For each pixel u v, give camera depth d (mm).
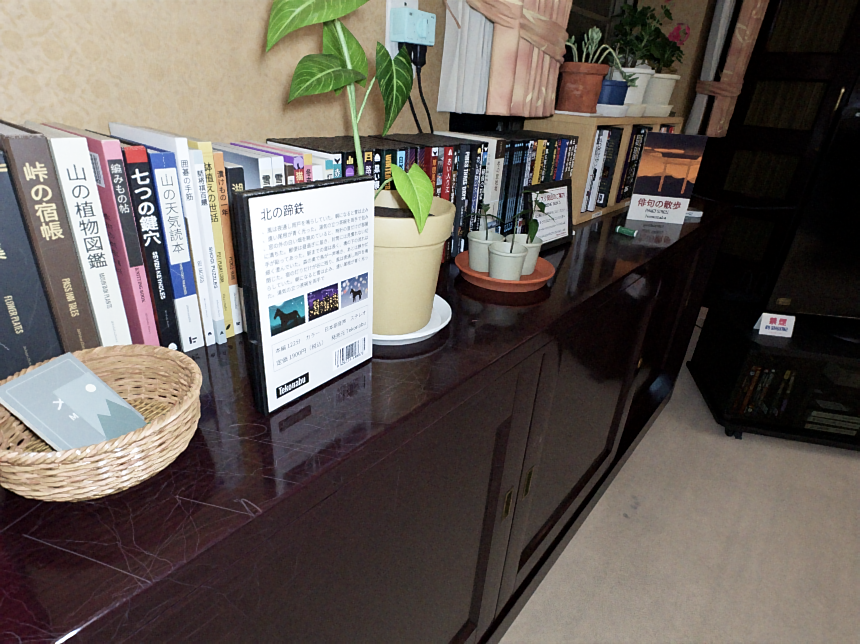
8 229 368
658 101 1432
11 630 252
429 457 511
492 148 828
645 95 1435
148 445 330
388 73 440
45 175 373
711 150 2472
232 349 521
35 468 301
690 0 1978
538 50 824
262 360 400
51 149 376
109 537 305
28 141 359
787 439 1646
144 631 288
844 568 1192
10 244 371
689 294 1610
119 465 348
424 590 640
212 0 577
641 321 1111
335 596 475
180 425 355
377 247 511
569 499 1114
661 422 1685
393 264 517
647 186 1183
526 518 866
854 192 1364
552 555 1100
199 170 453
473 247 769
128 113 549
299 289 409
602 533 1239
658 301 1135
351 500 426
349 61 460
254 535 333
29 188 368
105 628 266
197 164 450
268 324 393
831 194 1368
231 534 317
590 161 1108
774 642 1014
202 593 314
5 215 364
